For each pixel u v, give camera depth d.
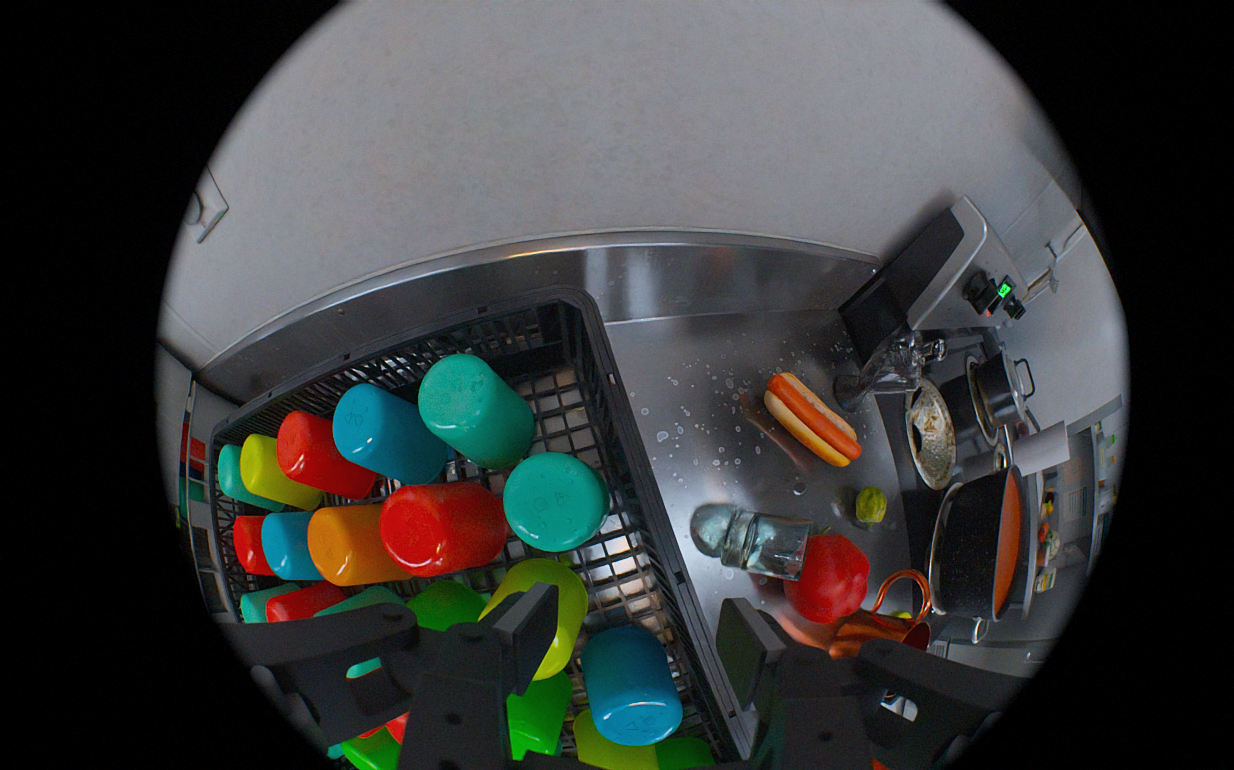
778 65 0.092
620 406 0.166
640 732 0.096
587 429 0.260
